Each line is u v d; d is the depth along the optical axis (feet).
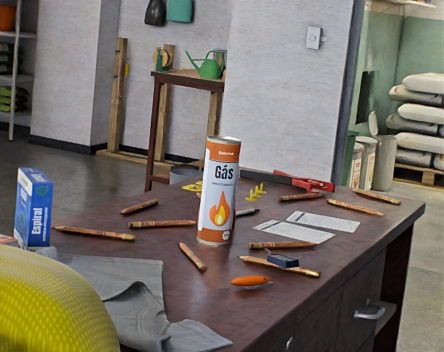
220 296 4.588
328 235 6.097
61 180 21.233
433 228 20.825
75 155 24.521
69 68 24.751
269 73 17.507
